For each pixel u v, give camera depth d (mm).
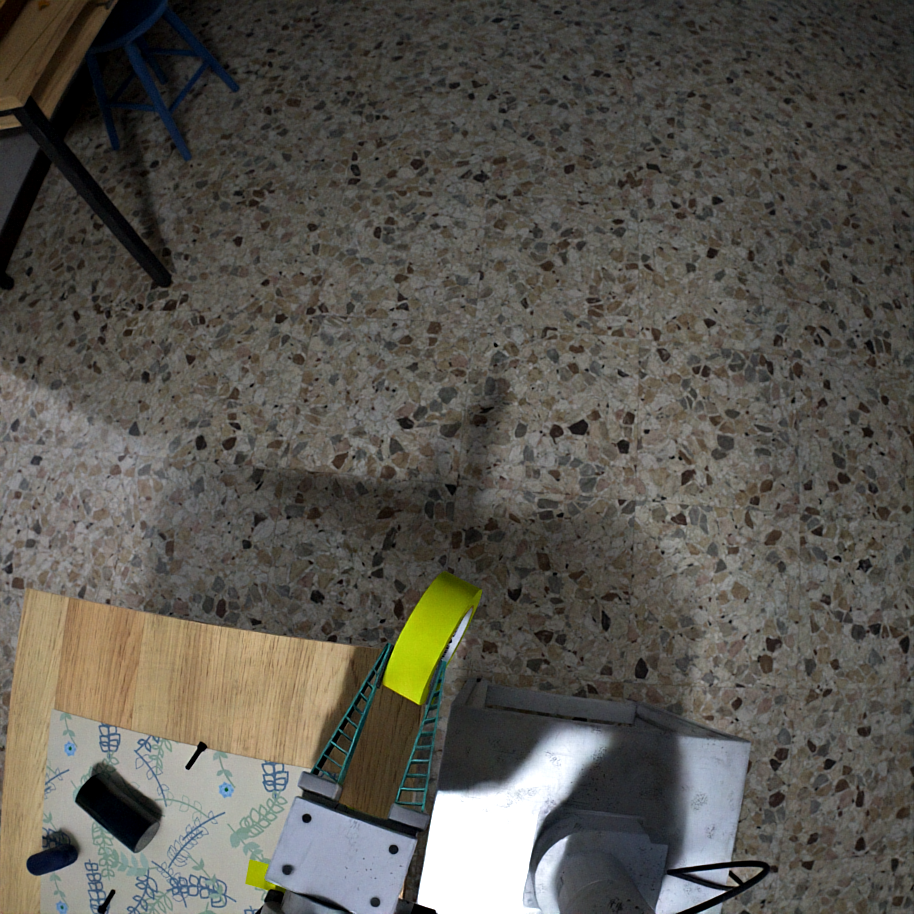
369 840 366
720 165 1676
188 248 1665
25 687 646
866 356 1504
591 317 1555
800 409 1472
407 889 1221
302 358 1555
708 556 1390
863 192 1646
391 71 1817
